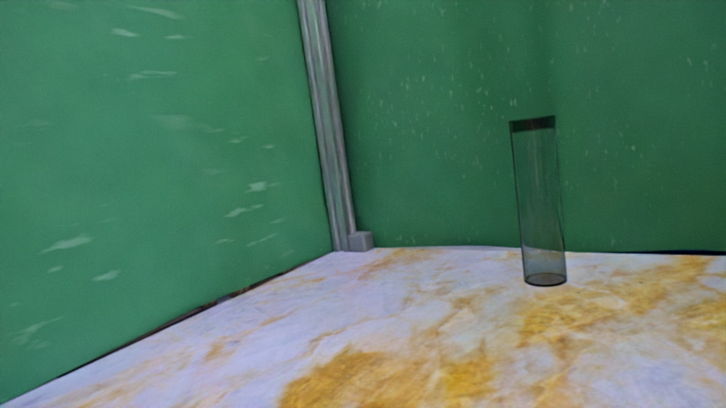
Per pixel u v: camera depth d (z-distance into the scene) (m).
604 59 0.332
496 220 0.407
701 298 0.251
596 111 0.340
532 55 0.359
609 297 0.270
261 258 0.407
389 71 0.431
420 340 0.249
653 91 0.324
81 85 0.285
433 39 0.409
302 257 0.446
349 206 0.469
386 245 0.463
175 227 0.342
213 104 0.372
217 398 0.217
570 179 0.356
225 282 0.377
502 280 0.324
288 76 0.436
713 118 0.309
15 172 0.251
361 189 0.467
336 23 0.450
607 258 0.339
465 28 0.393
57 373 0.263
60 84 0.274
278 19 0.428
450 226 0.433
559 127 0.354
